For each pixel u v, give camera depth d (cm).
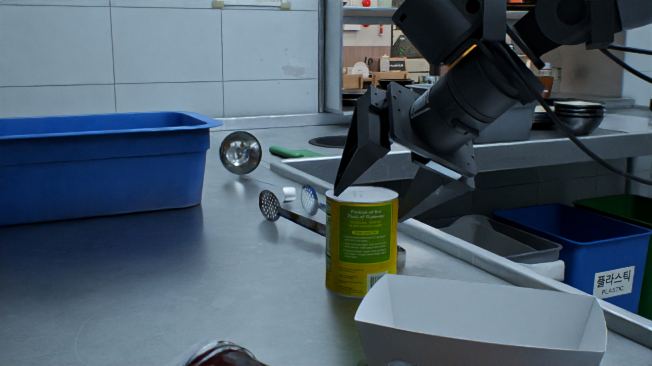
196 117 114.8
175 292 71.7
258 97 201.2
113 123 119.3
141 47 184.3
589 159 177.5
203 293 71.4
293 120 205.4
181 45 188.8
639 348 58.9
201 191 109.0
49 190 97.3
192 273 77.5
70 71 177.7
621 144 181.6
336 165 145.8
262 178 130.1
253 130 197.7
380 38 1112.1
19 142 93.7
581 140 175.0
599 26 55.2
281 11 199.3
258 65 199.4
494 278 76.2
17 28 170.5
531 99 58.1
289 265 80.3
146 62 185.6
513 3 239.5
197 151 104.8
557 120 58.0
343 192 72.4
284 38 201.3
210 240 90.2
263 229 95.4
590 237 226.7
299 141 176.9
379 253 69.6
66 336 61.0
